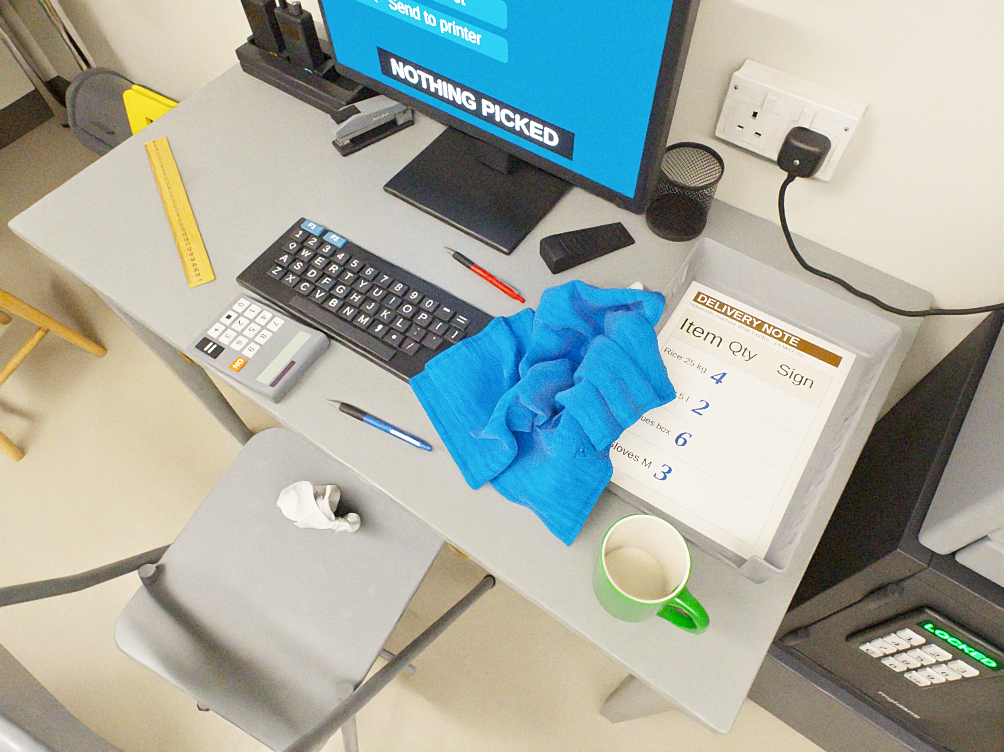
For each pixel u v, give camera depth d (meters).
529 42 0.699
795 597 0.918
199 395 1.327
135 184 0.961
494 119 0.816
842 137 0.719
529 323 0.793
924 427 0.794
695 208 0.911
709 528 0.680
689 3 0.573
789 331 0.802
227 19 1.328
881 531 0.726
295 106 1.043
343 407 0.755
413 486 0.715
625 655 0.624
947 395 0.780
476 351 0.769
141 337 1.157
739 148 0.849
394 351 0.783
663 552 0.634
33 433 1.588
